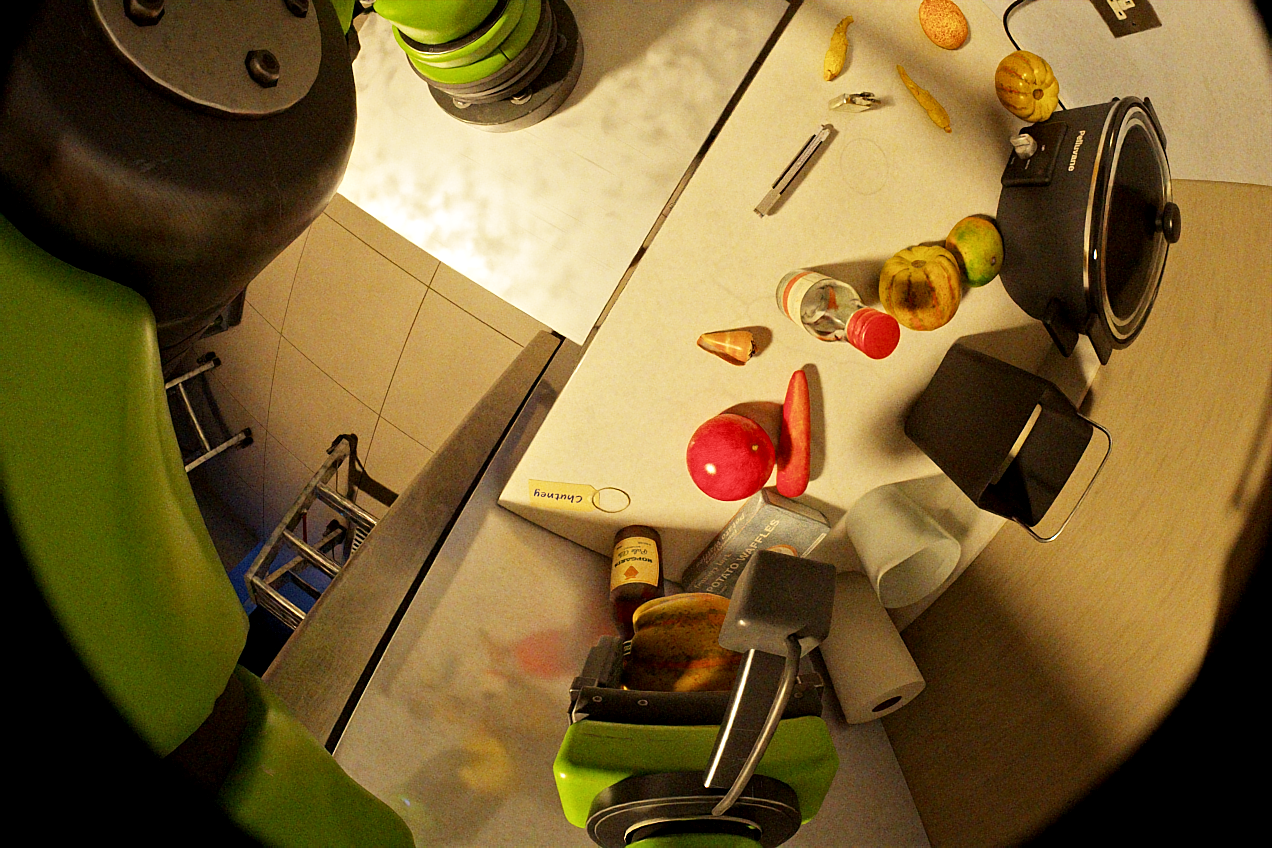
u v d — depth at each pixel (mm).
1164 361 234
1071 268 274
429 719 177
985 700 213
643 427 454
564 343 1145
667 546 485
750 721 68
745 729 67
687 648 161
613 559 432
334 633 222
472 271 476
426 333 1374
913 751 228
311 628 209
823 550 492
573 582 420
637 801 56
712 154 406
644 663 161
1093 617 165
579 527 479
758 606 78
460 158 453
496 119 403
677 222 417
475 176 457
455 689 218
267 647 1974
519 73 344
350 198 458
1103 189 224
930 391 418
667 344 438
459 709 201
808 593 80
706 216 416
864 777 207
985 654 270
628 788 63
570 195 462
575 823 61
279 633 1864
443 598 305
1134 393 271
